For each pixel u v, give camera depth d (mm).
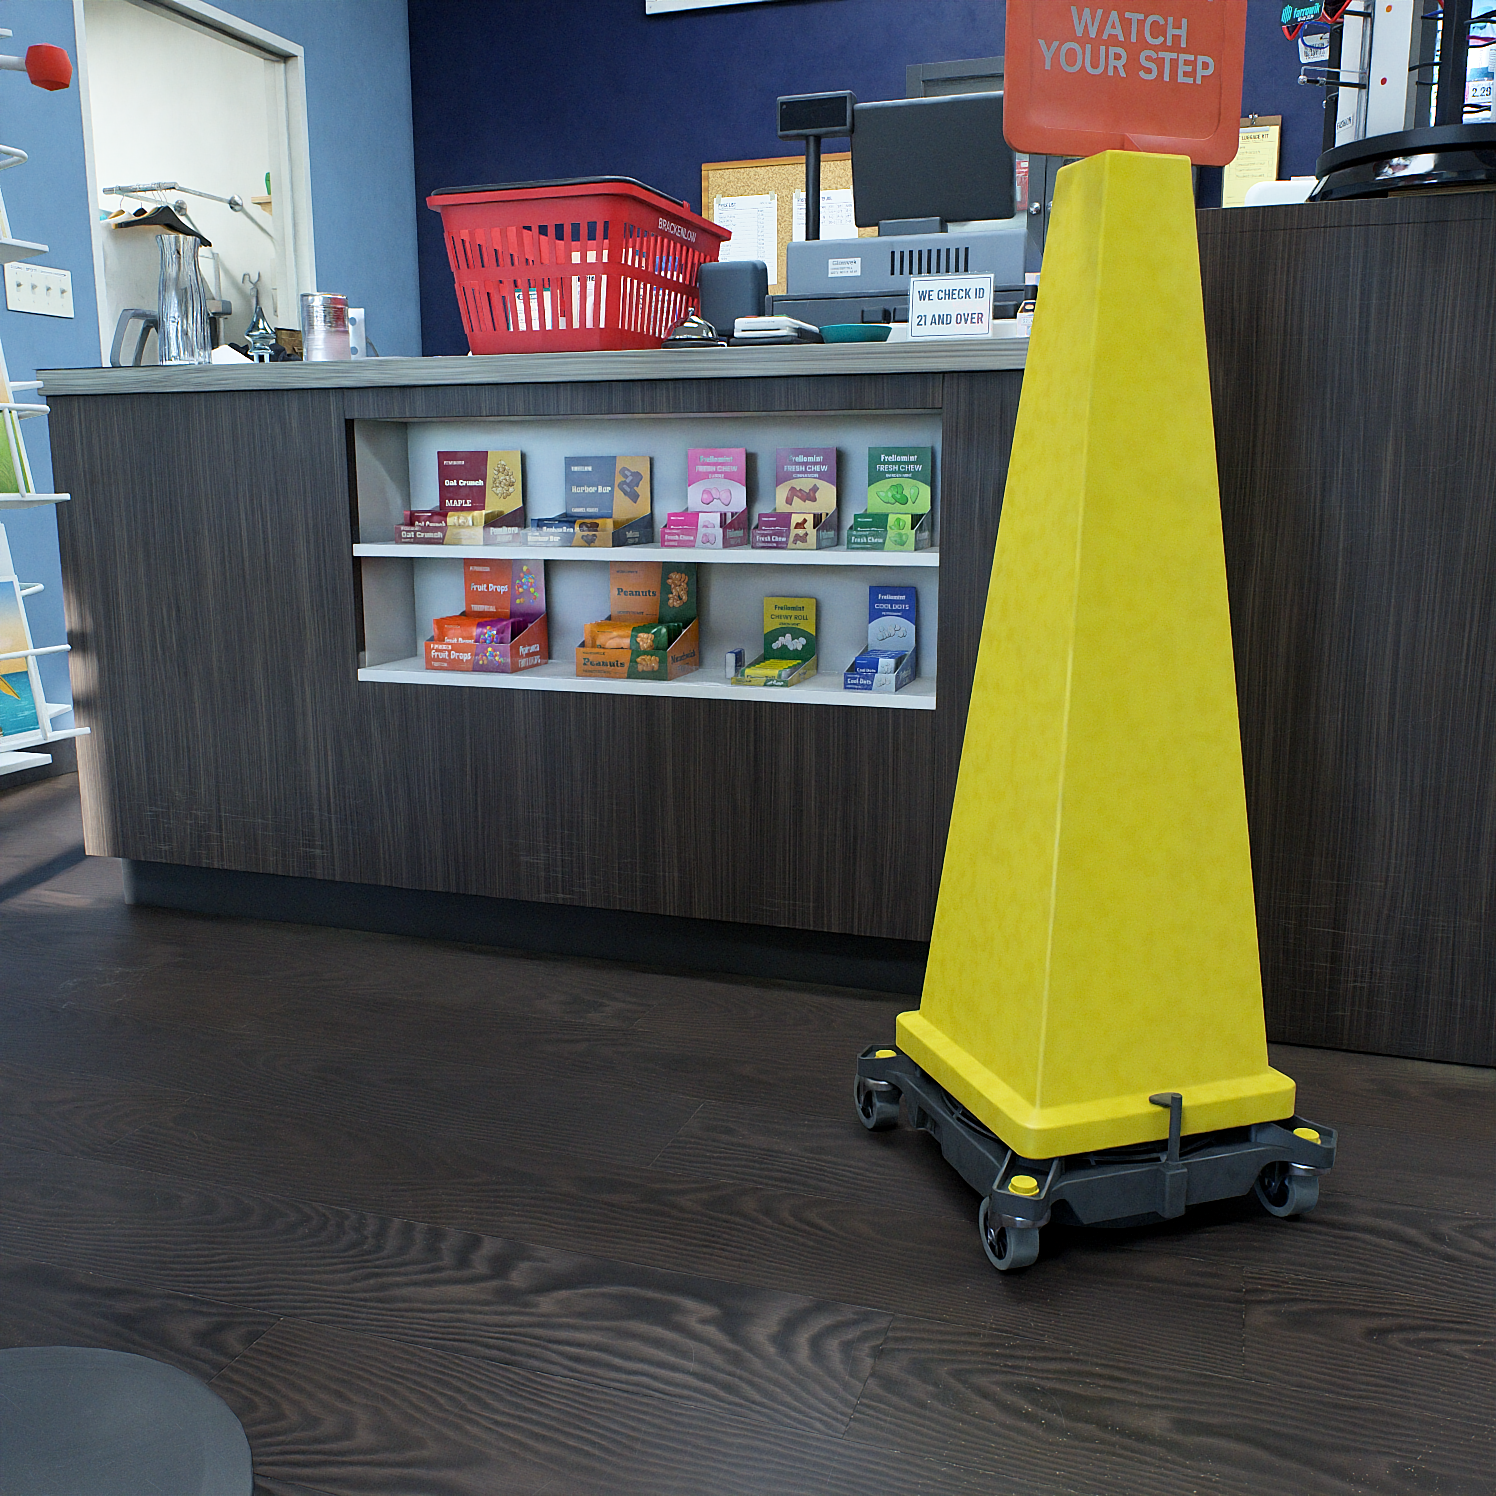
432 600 2394
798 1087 1786
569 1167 1581
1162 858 1389
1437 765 1792
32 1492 1019
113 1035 1958
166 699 2393
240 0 4154
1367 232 1717
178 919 2470
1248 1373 1215
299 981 2165
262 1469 1101
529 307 2060
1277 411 1783
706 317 2244
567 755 2164
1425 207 1692
